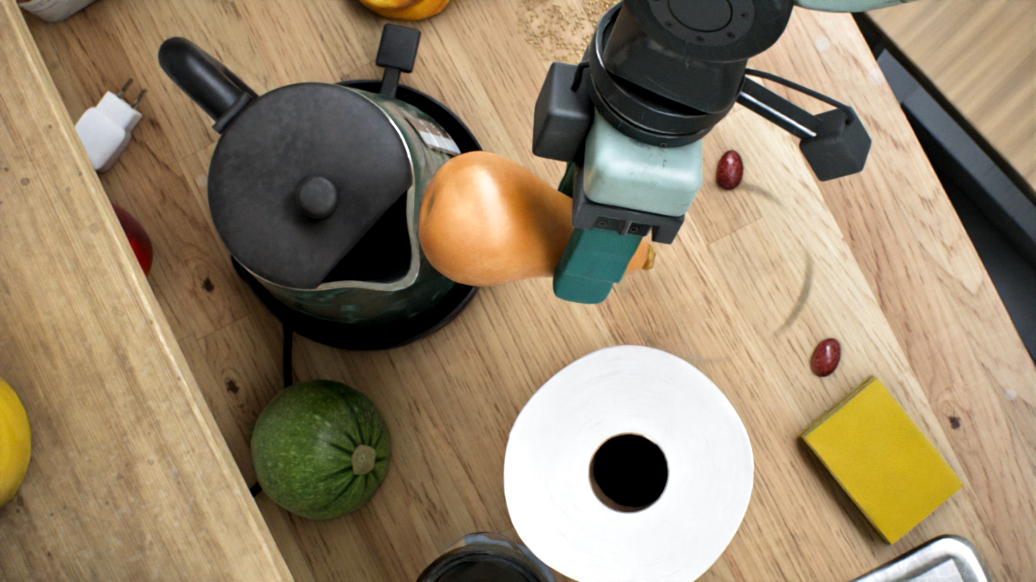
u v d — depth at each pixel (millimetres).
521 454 1017
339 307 1165
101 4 1338
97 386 864
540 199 952
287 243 1092
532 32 1311
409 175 1093
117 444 862
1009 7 1370
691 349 1291
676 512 1009
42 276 869
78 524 861
